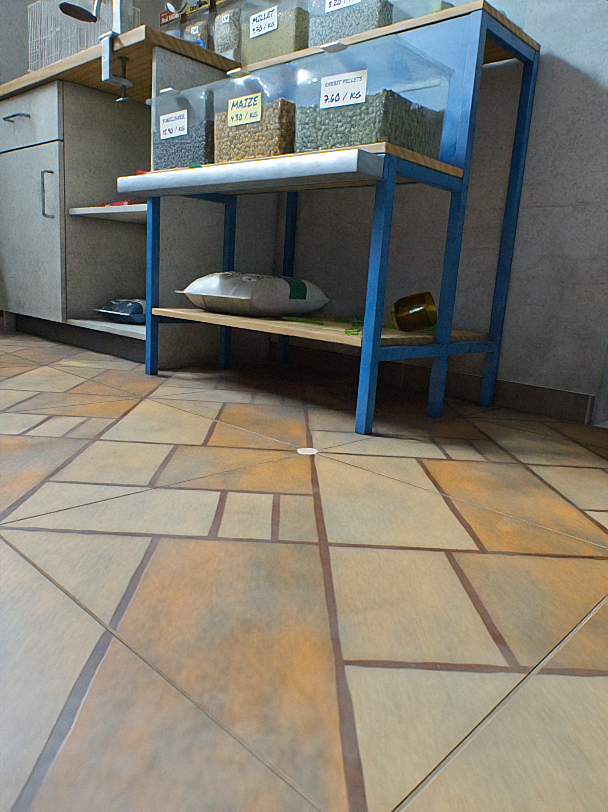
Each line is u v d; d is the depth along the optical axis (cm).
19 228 219.7
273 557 62.1
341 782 34.7
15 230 222.2
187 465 89.7
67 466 85.7
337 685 43.1
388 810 33.1
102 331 198.4
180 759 35.6
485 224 150.1
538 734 39.6
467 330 156.5
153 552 61.4
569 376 140.1
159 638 47.2
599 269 133.2
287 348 199.9
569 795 34.9
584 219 134.2
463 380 158.0
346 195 178.6
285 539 66.6
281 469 90.9
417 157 110.1
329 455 99.9
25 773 33.9
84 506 71.9
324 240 186.2
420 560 63.7
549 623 53.1
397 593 56.5
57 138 192.9
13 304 230.7
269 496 79.3
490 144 147.0
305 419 124.4
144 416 117.8
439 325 129.9
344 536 68.4
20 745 35.8
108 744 36.4
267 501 77.5
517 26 126.4
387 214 106.9
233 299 148.8
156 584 55.2
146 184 140.3
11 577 54.7
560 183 136.8
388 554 64.6
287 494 80.5
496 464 101.2
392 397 155.5
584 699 43.4
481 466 99.5
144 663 44.1
